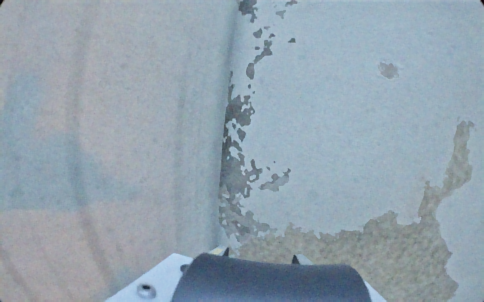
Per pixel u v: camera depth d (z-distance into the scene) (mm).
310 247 280
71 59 107
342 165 241
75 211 139
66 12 79
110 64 147
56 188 118
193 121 280
